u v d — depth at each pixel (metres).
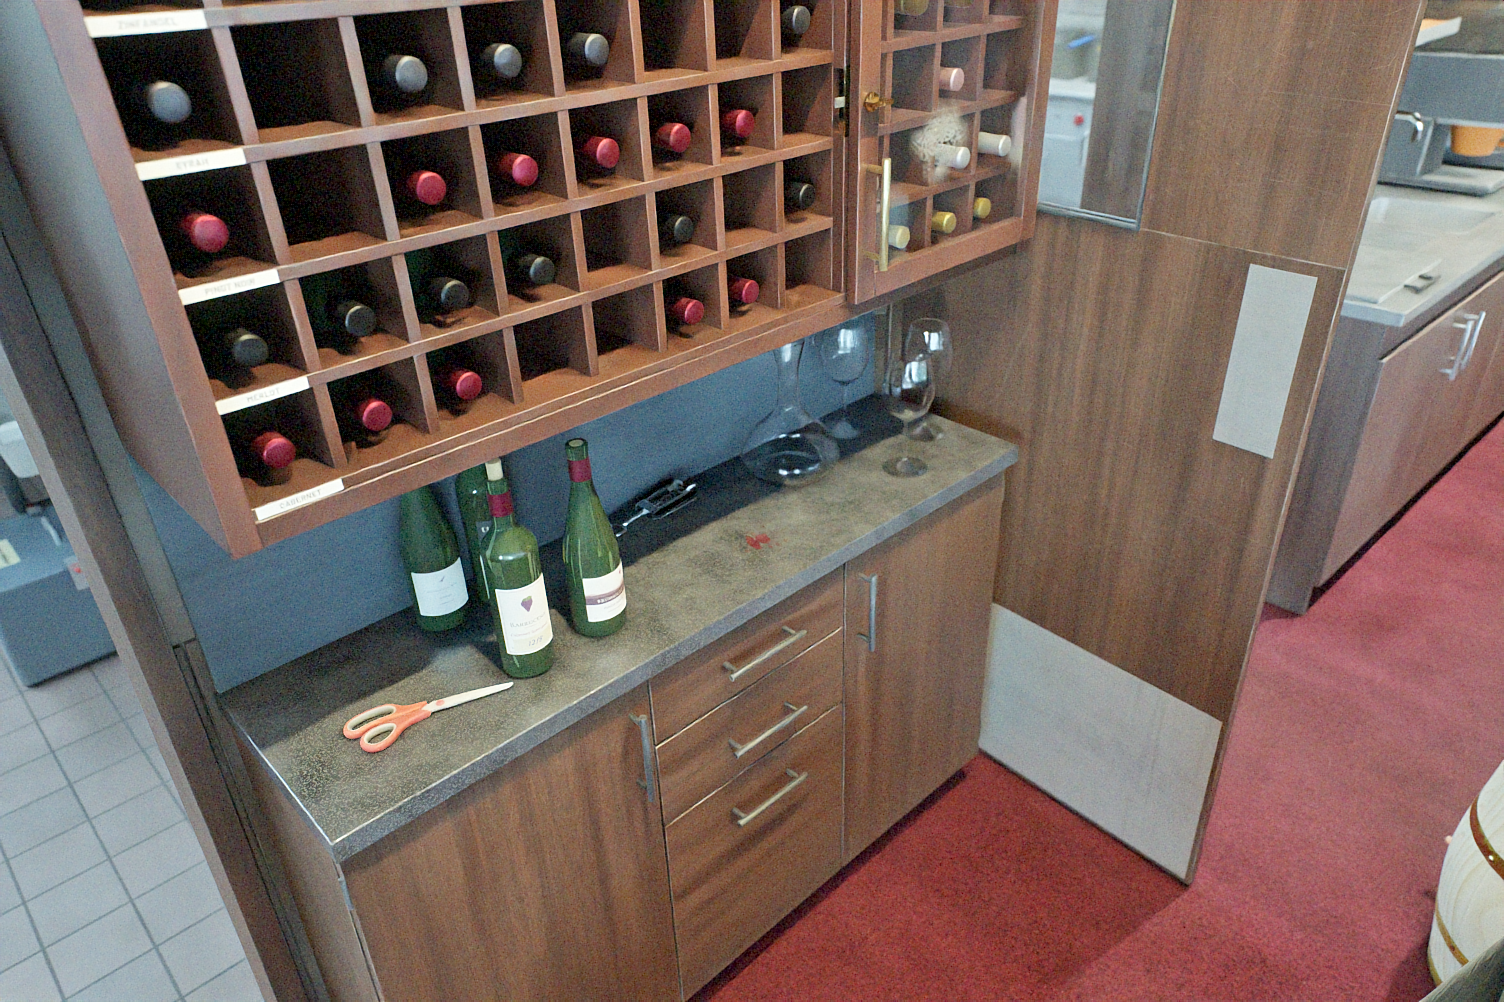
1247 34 1.508
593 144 1.189
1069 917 2.129
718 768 1.703
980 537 2.044
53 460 1.194
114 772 2.577
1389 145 3.433
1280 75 1.494
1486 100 3.213
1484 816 1.829
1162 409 1.819
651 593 1.596
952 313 2.099
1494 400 3.647
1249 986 1.993
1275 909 2.137
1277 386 1.652
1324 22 1.431
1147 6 2.536
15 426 2.278
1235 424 1.727
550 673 1.439
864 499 1.823
